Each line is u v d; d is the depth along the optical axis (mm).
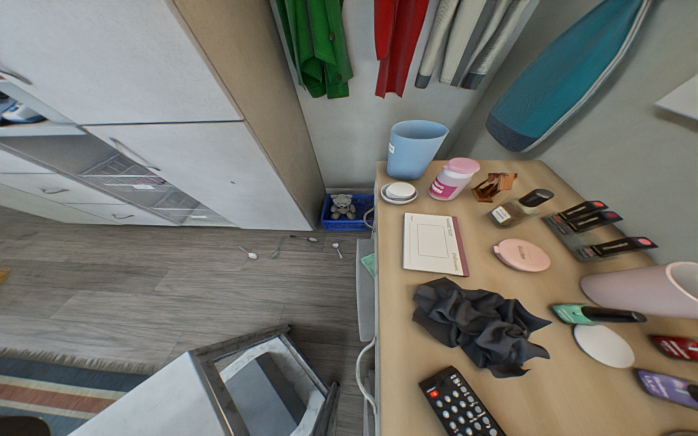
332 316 878
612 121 344
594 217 274
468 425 171
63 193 879
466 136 850
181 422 294
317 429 440
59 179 763
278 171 649
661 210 283
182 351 816
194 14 315
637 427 176
